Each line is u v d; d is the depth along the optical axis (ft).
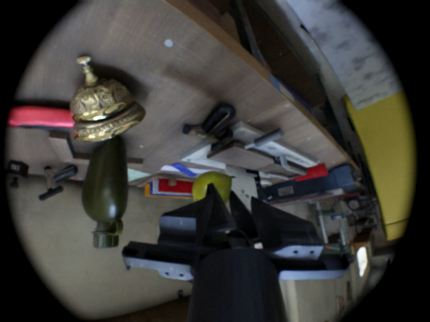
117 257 2.141
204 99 0.935
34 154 1.308
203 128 1.103
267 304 0.262
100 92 0.610
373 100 1.313
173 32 0.580
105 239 1.021
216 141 1.213
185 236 0.452
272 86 0.886
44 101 0.789
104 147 1.200
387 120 4.184
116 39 0.573
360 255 14.871
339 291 7.186
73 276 1.748
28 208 1.651
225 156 1.423
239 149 1.312
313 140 1.571
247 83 0.850
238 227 1.022
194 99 0.928
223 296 0.272
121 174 1.077
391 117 4.114
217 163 1.776
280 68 3.105
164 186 2.146
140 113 0.734
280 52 2.776
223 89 0.877
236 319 0.235
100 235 1.025
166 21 0.540
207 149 1.425
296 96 3.763
